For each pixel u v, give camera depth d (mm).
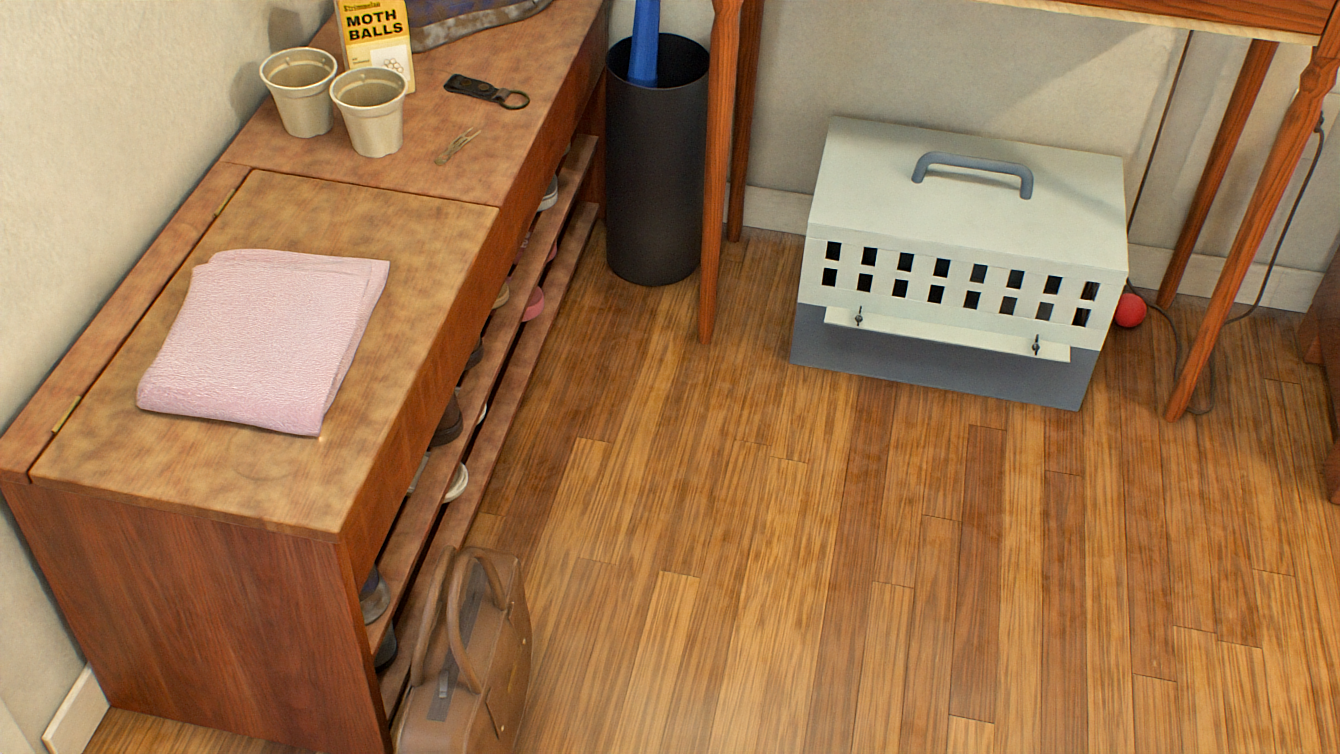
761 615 1741
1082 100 2032
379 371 1391
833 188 1940
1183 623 1755
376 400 1361
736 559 1805
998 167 1908
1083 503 1897
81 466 1285
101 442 1308
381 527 1398
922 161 1928
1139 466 1951
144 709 1599
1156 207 2136
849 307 1975
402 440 1418
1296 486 1934
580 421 1978
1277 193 1702
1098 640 1731
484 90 1756
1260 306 2217
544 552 1802
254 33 1709
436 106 1744
